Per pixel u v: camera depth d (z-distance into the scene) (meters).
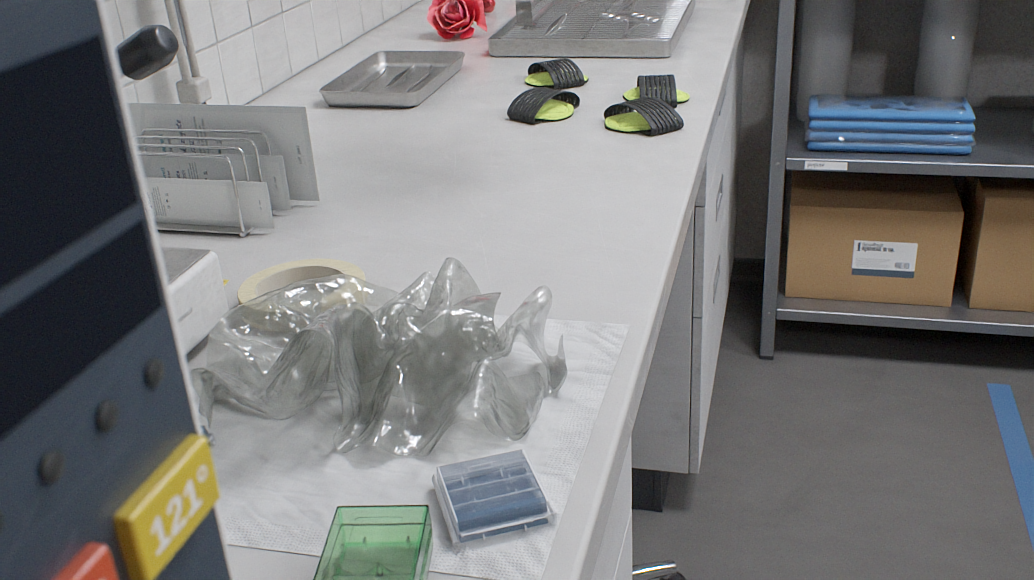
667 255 0.955
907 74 2.568
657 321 0.874
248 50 1.494
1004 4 2.445
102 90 0.197
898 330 2.617
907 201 2.393
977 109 2.536
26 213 0.179
